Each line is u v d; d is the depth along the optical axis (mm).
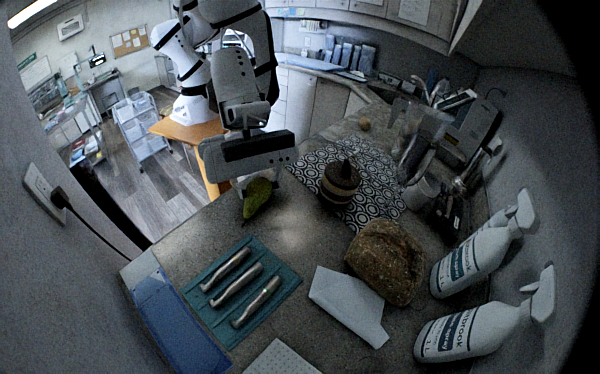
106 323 172
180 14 210
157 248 356
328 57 1569
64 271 150
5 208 70
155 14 2427
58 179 243
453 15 415
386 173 509
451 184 505
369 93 1020
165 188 1692
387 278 258
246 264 342
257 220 407
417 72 1100
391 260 262
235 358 239
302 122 1725
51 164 226
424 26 639
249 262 342
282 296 304
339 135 634
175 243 366
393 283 254
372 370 214
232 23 243
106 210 574
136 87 3304
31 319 54
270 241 377
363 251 292
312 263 348
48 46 1063
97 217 395
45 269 112
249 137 299
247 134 294
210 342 252
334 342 255
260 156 373
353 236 384
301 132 1812
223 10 216
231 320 269
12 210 82
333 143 590
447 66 852
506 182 262
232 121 306
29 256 92
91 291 189
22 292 59
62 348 70
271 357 236
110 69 2600
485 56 357
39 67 1166
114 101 3149
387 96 1210
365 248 293
